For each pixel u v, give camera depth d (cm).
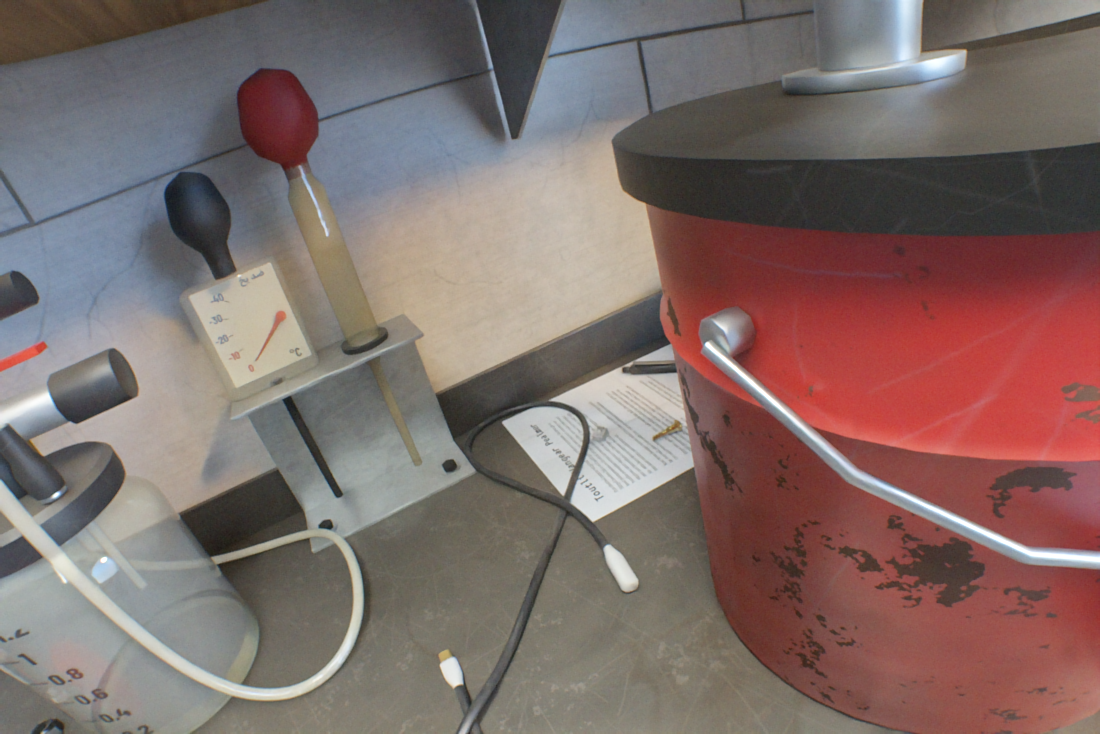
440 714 27.4
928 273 10.9
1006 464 12.1
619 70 47.7
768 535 19.7
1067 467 11.6
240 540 44.8
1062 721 18.9
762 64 54.7
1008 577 14.1
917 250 10.8
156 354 38.2
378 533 42.0
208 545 43.5
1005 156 8.5
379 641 32.7
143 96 32.2
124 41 30.7
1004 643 15.8
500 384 51.8
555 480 42.6
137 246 35.2
